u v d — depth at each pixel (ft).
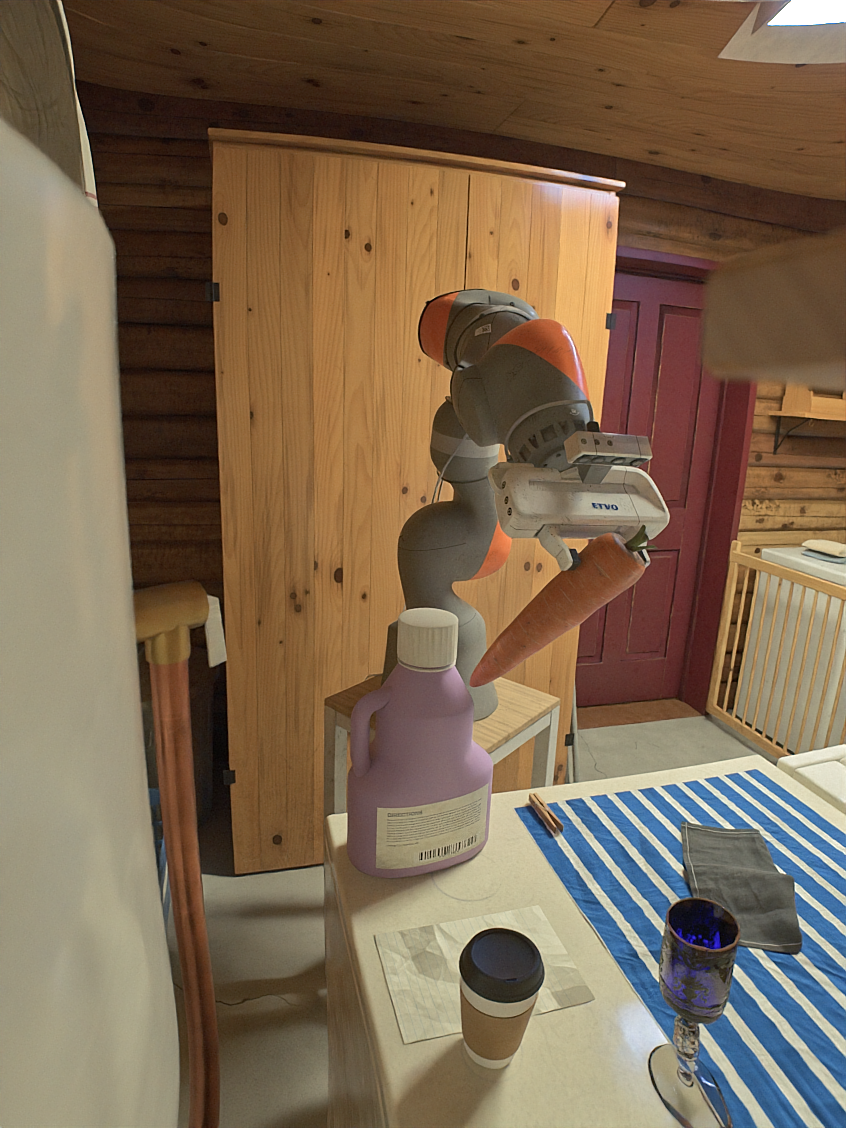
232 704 5.834
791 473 9.445
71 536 0.537
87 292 0.566
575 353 2.452
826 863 2.325
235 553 5.526
